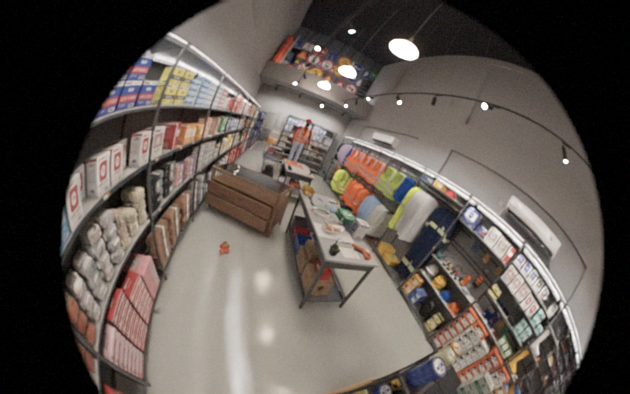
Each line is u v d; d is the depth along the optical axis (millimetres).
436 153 3018
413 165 3559
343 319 2109
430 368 596
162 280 1156
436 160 3032
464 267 2417
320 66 4374
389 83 4385
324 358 1578
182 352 905
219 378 945
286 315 1800
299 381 1273
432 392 645
